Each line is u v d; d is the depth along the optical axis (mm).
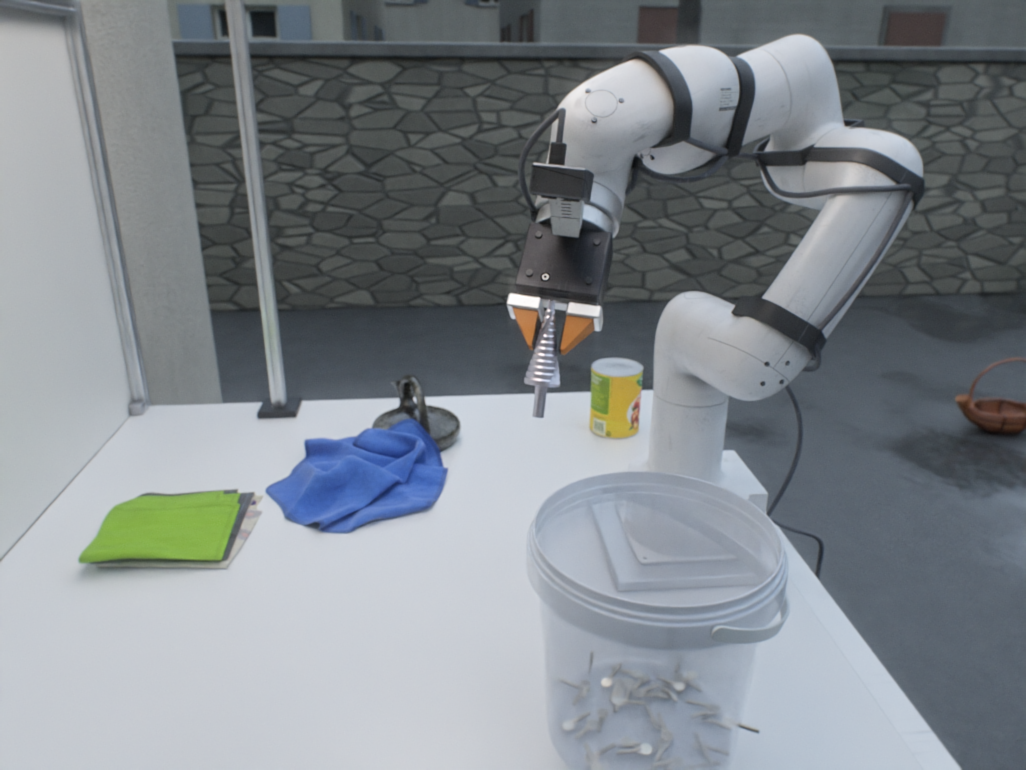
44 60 1001
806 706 675
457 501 996
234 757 621
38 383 963
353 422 1219
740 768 614
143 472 1063
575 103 642
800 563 878
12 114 922
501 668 716
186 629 764
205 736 641
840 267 684
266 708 670
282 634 758
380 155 4711
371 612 790
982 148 5076
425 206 4845
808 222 5134
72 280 1059
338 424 1212
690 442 824
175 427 1199
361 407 1274
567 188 586
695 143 671
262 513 966
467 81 4613
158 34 1630
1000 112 5004
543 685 697
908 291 5382
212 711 666
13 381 907
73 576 843
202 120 4542
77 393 1064
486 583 836
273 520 951
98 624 770
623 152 651
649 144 657
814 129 752
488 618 782
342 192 4765
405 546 900
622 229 5023
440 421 1133
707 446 828
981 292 5441
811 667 720
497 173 4819
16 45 935
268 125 4588
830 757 625
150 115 1569
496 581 839
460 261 4990
